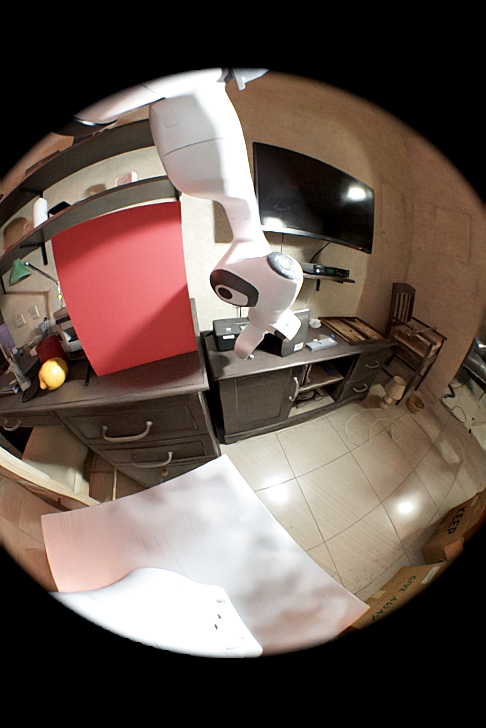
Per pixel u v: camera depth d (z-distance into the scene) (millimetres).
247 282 283
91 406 259
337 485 669
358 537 396
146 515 168
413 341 873
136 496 191
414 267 904
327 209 492
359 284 996
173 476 571
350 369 877
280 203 467
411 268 943
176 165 100
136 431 359
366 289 1034
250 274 272
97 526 128
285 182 408
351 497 592
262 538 149
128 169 338
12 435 290
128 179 316
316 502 618
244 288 288
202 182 126
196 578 96
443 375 820
